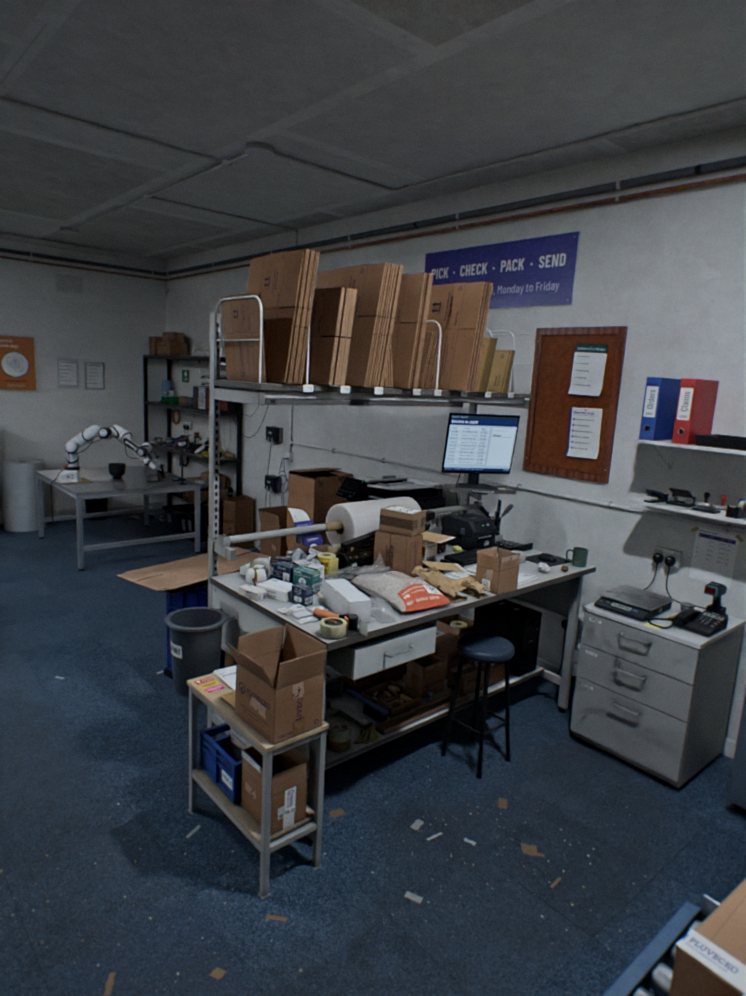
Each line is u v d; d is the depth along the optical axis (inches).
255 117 131.32
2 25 100.25
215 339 111.26
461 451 153.88
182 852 99.17
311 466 237.51
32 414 288.14
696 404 123.44
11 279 273.65
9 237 268.78
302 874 96.10
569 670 145.46
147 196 194.73
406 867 98.58
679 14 87.67
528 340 162.36
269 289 108.28
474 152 144.57
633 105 116.40
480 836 106.18
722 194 126.06
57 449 297.58
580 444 153.28
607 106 117.39
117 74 115.13
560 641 162.65
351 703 129.64
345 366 109.33
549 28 92.82
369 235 199.70
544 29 93.15
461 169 156.65
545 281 156.74
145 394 313.04
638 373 141.71
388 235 197.02
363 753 127.76
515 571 120.52
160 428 327.89
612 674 127.51
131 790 112.93
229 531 265.13
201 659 109.32
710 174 127.39
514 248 162.64
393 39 98.13
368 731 117.21
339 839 103.75
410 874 97.23
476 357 126.68
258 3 90.47
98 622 184.96
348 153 149.62
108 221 235.62
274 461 256.23
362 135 137.99
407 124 130.70
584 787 120.69
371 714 124.48
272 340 106.87
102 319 300.38
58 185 190.58
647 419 129.30
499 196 165.32
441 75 108.91
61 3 93.15
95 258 293.75
